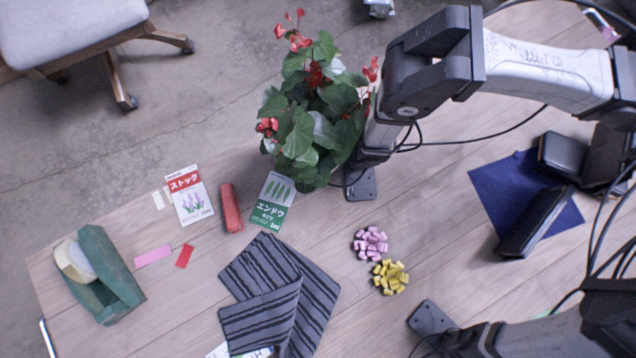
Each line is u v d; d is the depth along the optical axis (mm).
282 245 761
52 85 1689
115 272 694
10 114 1651
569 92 396
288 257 738
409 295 739
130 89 1687
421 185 799
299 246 763
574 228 776
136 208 782
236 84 1696
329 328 722
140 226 772
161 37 1592
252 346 704
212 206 784
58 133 1628
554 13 916
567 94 401
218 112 1659
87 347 710
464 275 750
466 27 367
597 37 899
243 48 1746
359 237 752
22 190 1560
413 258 758
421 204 788
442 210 785
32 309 1437
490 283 746
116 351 709
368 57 1738
